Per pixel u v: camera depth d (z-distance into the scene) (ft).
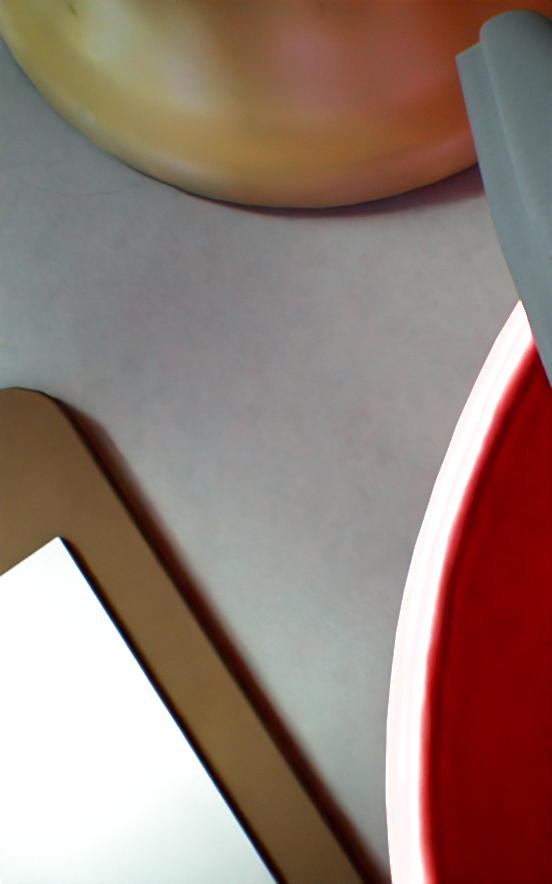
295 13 0.644
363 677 0.708
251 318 0.727
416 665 0.386
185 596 0.719
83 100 0.722
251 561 0.721
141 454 0.733
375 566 0.710
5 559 0.732
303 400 0.720
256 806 0.704
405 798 0.385
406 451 0.710
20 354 0.747
